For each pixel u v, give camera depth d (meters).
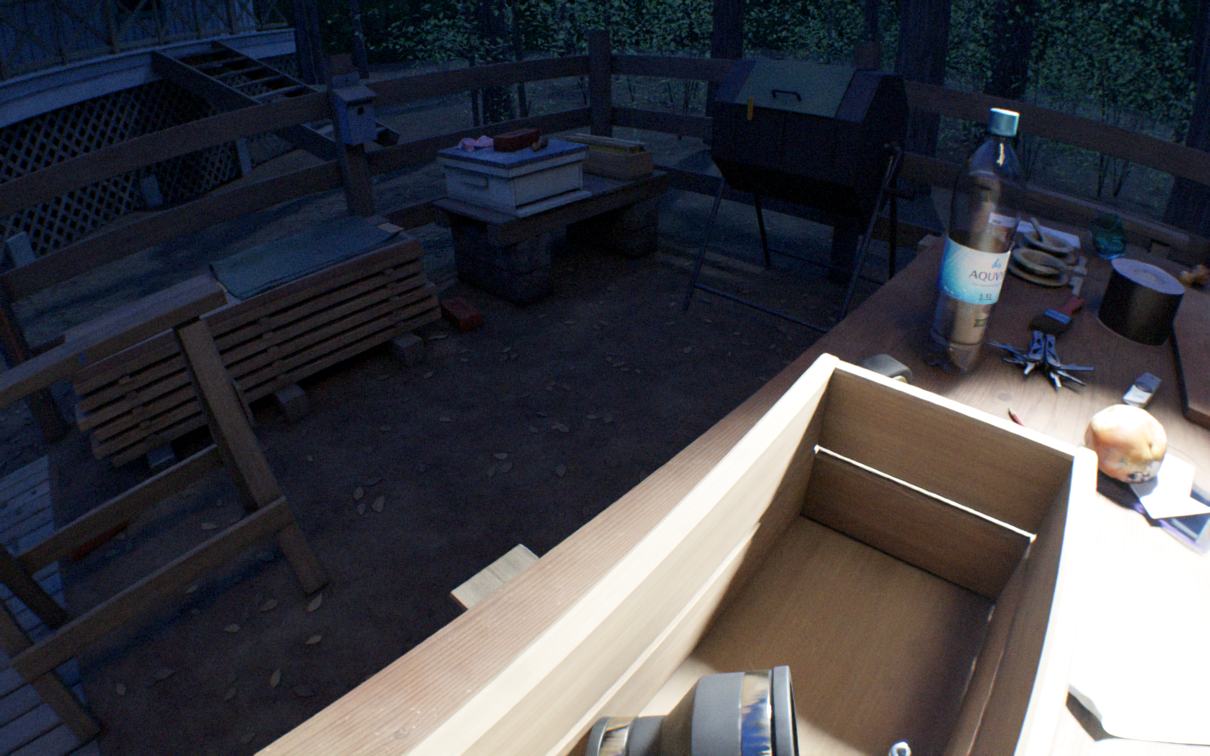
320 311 2.044
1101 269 1.063
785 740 0.226
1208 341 0.757
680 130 3.248
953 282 0.674
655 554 0.281
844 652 0.379
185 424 1.762
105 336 0.982
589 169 3.039
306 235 2.231
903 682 0.353
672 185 3.456
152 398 1.649
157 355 1.623
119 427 1.588
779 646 0.389
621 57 3.300
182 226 2.122
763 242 2.899
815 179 2.011
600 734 0.275
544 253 2.650
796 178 2.079
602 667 0.272
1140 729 0.307
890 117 1.978
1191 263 1.709
